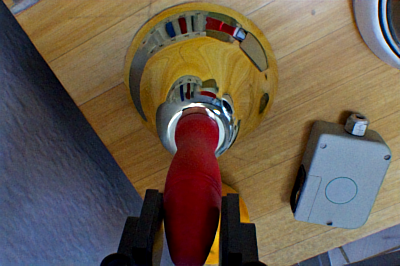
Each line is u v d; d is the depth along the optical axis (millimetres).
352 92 368
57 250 315
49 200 332
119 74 372
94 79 374
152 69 329
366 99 370
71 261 324
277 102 375
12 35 384
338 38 351
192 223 187
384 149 359
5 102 335
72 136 401
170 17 337
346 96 370
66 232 333
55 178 350
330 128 367
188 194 201
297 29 350
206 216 193
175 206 197
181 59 308
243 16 342
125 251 179
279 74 365
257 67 339
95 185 399
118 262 168
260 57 341
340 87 367
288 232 427
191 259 180
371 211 413
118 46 362
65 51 366
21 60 380
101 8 350
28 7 347
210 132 266
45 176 340
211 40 324
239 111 291
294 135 386
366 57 356
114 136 395
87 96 381
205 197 201
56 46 364
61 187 352
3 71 350
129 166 406
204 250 182
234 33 333
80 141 409
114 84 375
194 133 259
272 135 387
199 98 276
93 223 370
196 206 195
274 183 406
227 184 409
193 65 299
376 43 323
